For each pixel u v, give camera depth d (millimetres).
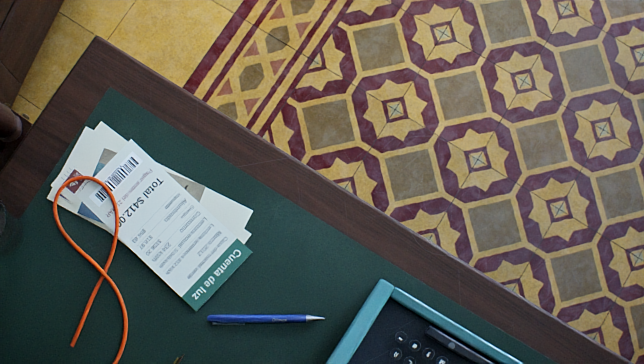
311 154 2060
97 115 1294
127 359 1208
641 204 2026
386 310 1209
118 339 1215
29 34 2034
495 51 2119
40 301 1228
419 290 1231
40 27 2076
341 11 2145
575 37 2128
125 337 1211
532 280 1986
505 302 1226
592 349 1208
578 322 1961
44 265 1241
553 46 2122
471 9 2146
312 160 2057
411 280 1234
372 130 2073
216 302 1228
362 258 1242
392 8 2147
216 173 1273
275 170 1274
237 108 2088
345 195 1265
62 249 1246
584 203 2028
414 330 1202
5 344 1212
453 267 1239
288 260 1242
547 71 2106
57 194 1257
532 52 2118
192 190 1262
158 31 2135
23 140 1287
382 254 1244
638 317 1961
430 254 1244
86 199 1258
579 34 2130
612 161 2052
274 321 1213
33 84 2105
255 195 1265
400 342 1175
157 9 2149
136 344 1214
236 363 1207
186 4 2152
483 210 2026
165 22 2141
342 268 1239
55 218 1253
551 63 2111
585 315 1965
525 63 2112
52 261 1242
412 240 1249
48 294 1230
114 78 1309
